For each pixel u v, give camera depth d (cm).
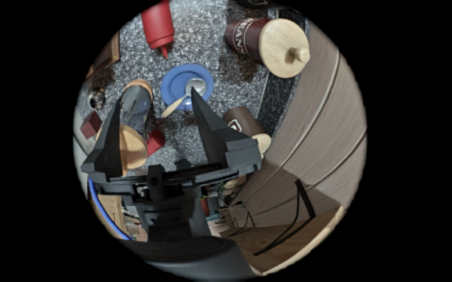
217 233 116.2
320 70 15.7
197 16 14.7
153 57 19.0
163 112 28.4
